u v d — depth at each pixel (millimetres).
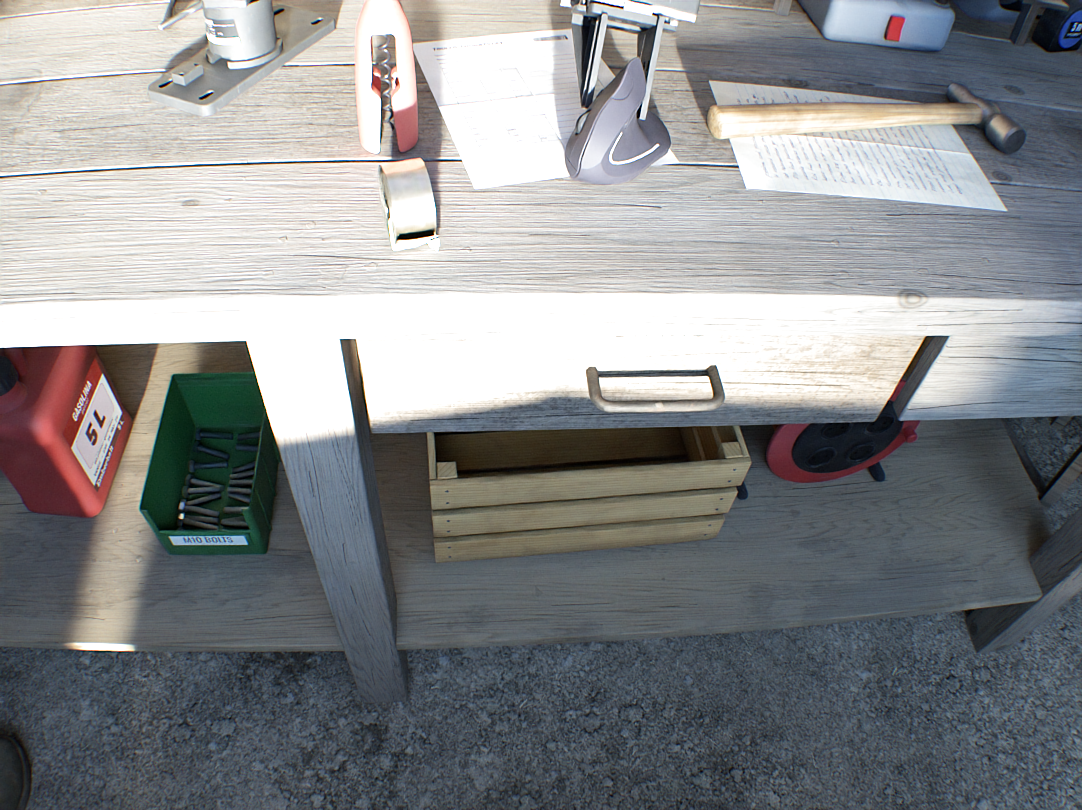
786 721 1241
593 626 1091
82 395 1055
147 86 674
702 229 593
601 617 1100
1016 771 1195
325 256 545
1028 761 1206
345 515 789
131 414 1250
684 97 712
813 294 558
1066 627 1368
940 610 1148
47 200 568
